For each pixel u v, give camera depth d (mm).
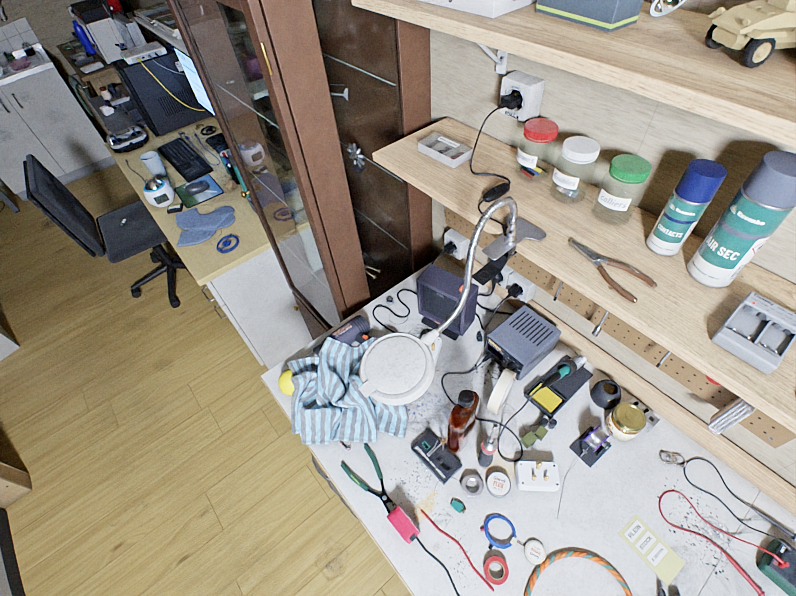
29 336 2307
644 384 937
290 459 1773
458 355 1087
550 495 852
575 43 455
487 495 859
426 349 669
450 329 1108
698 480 851
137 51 1970
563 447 914
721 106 356
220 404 1963
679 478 856
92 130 3223
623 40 454
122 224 2158
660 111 618
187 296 2438
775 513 801
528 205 740
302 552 1539
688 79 382
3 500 1660
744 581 733
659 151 652
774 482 791
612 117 682
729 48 427
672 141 628
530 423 955
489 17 529
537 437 914
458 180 802
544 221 709
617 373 985
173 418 1928
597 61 420
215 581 1491
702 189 540
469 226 1119
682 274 614
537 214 723
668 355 758
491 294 1182
